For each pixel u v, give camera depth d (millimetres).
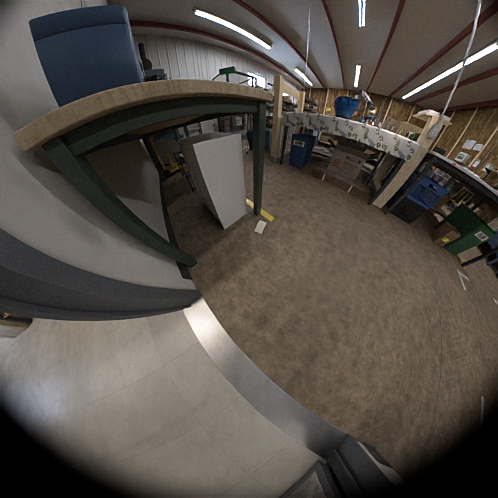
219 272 503
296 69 2550
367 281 344
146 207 474
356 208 810
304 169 1463
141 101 110
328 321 262
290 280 456
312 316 298
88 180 92
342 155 974
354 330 188
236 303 380
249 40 1324
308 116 896
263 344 231
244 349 216
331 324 247
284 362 161
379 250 458
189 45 1105
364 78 1719
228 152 446
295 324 285
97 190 112
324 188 1084
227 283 458
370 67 1101
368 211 760
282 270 503
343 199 924
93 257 83
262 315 334
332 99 4025
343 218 738
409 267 275
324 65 1941
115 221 162
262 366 156
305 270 486
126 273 142
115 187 252
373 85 1819
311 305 340
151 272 232
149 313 150
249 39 1288
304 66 2331
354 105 560
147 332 193
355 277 386
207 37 1069
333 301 328
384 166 841
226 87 202
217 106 243
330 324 248
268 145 1910
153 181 878
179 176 1430
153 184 833
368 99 535
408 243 398
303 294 389
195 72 1645
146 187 612
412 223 517
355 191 931
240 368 149
